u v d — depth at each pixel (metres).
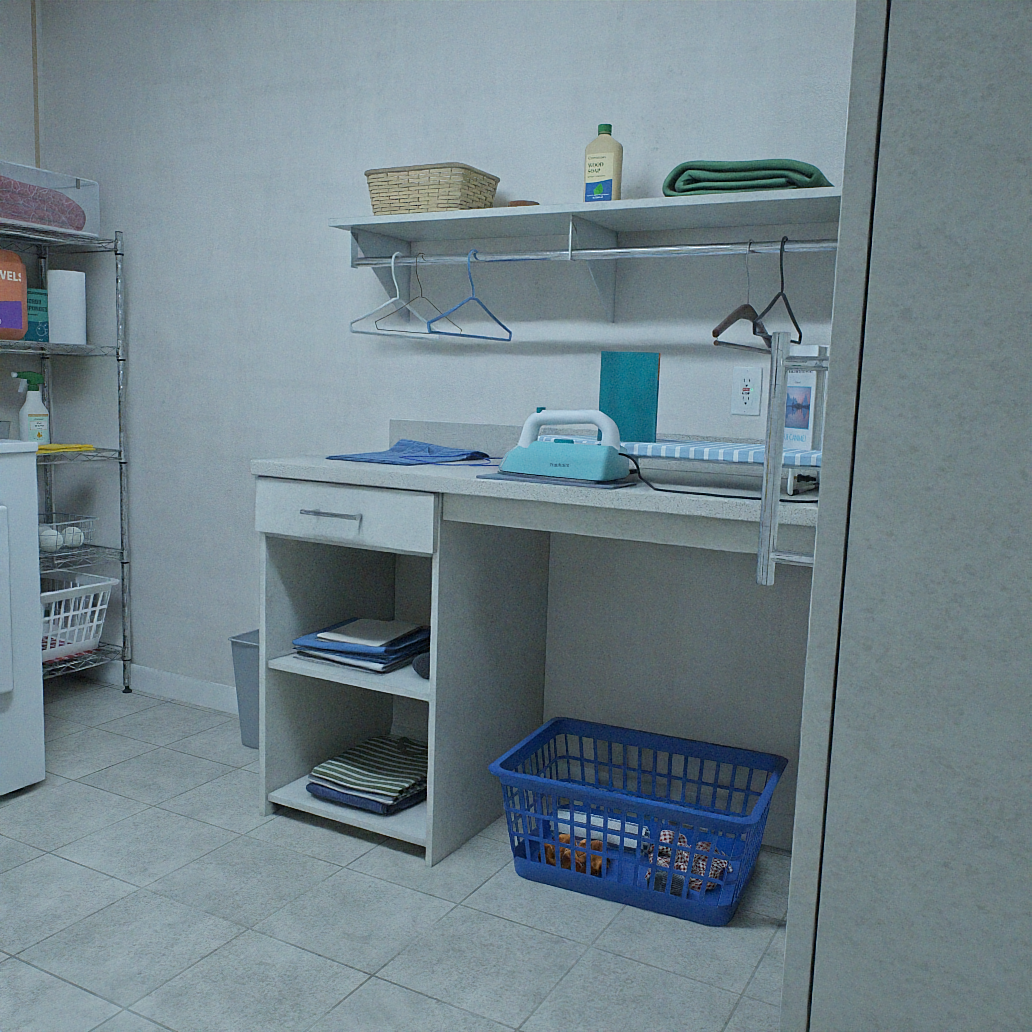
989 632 0.580
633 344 2.500
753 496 1.910
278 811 2.550
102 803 2.563
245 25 2.984
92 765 2.809
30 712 2.582
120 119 3.270
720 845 2.375
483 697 2.421
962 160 0.562
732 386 2.387
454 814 2.349
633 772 2.619
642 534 1.960
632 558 2.559
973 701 0.587
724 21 2.314
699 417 2.437
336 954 1.924
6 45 3.300
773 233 2.309
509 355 2.670
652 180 2.434
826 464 0.616
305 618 2.581
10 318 3.093
